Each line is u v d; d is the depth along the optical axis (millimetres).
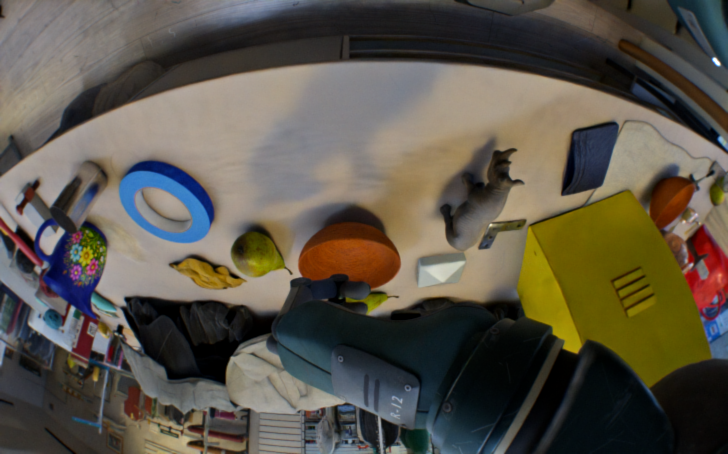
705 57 200
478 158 256
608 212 295
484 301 557
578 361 54
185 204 254
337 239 258
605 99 193
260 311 525
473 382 68
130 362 384
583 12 648
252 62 568
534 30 759
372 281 346
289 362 123
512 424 54
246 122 210
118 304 531
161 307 524
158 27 648
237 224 311
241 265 282
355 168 260
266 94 193
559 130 227
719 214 365
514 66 589
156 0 561
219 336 490
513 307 580
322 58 540
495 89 198
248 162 243
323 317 117
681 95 526
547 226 331
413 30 799
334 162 252
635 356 181
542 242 321
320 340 108
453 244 280
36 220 229
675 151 230
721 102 299
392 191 286
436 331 92
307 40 718
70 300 248
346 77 189
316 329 113
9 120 544
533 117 217
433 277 395
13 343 985
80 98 551
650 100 704
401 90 200
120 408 2754
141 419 2643
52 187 217
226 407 459
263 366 481
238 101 194
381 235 279
